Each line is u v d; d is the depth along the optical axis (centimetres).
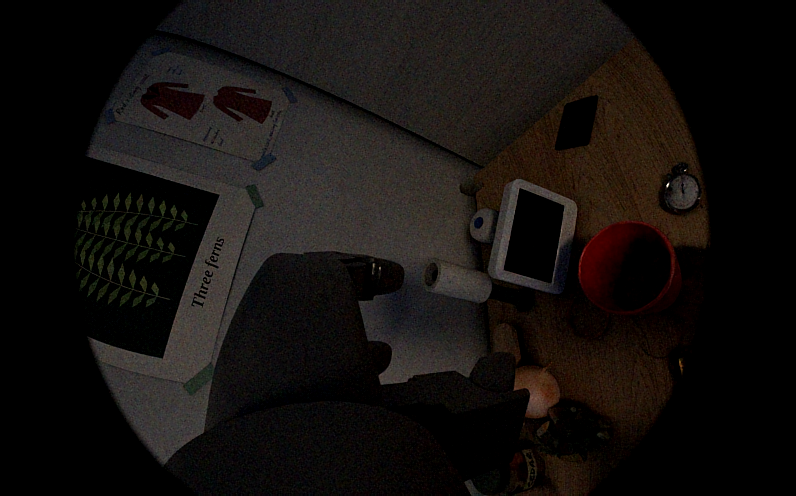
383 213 57.5
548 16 44.3
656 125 34.9
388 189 60.9
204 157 44.2
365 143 63.3
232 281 39.1
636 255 33.3
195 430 29.8
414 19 47.7
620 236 31.2
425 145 73.7
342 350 6.2
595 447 30.9
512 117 64.6
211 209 41.4
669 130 32.8
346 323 7.0
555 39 47.8
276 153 51.2
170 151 41.7
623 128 40.0
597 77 46.1
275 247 44.1
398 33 50.1
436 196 67.5
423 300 53.5
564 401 38.0
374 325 46.7
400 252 55.5
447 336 52.7
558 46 48.9
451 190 71.2
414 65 55.6
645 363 29.8
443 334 52.5
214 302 36.7
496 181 66.1
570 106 50.3
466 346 53.8
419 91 60.8
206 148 44.9
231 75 53.1
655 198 33.8
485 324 58.4
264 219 45.1
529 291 48.6
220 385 5.1
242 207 43.9
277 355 5.5
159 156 40.5
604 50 47.6
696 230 27.8
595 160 43.8
